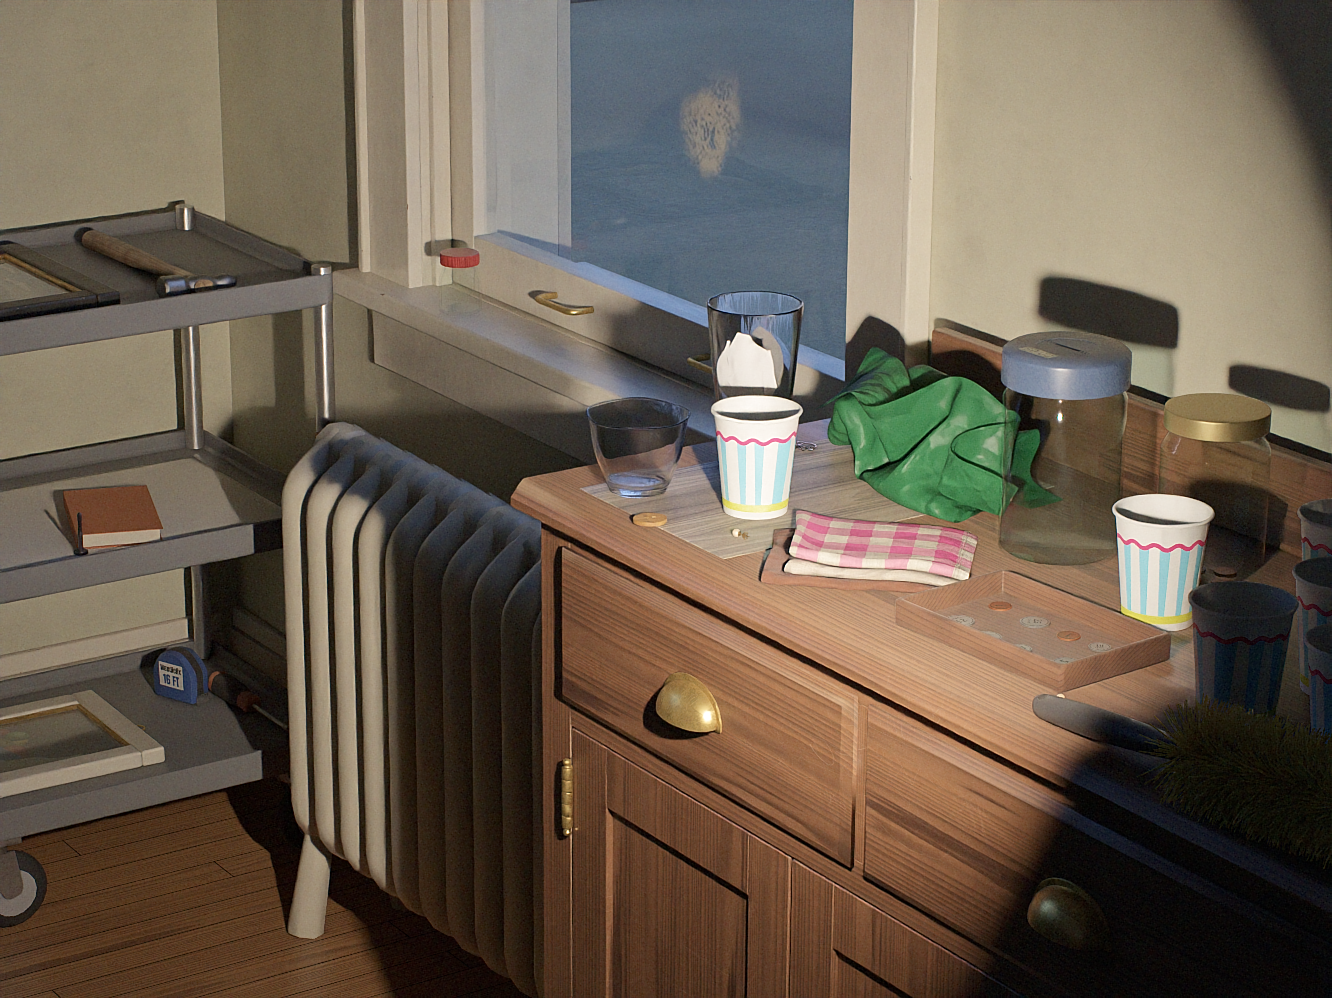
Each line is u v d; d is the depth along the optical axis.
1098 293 3.011
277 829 4.420
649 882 2.926
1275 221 2.802
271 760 4.246
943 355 3.126
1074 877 2.383
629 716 2.872
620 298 3.779
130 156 4.422
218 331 4.568
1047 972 2.430
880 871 2.589
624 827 2.946
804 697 2.637
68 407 4.469
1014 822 2.432
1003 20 3.058
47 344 3.910
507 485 3.994
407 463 3.834
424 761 3.748
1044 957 2.430
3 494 4.313
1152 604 2.587
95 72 4.361
